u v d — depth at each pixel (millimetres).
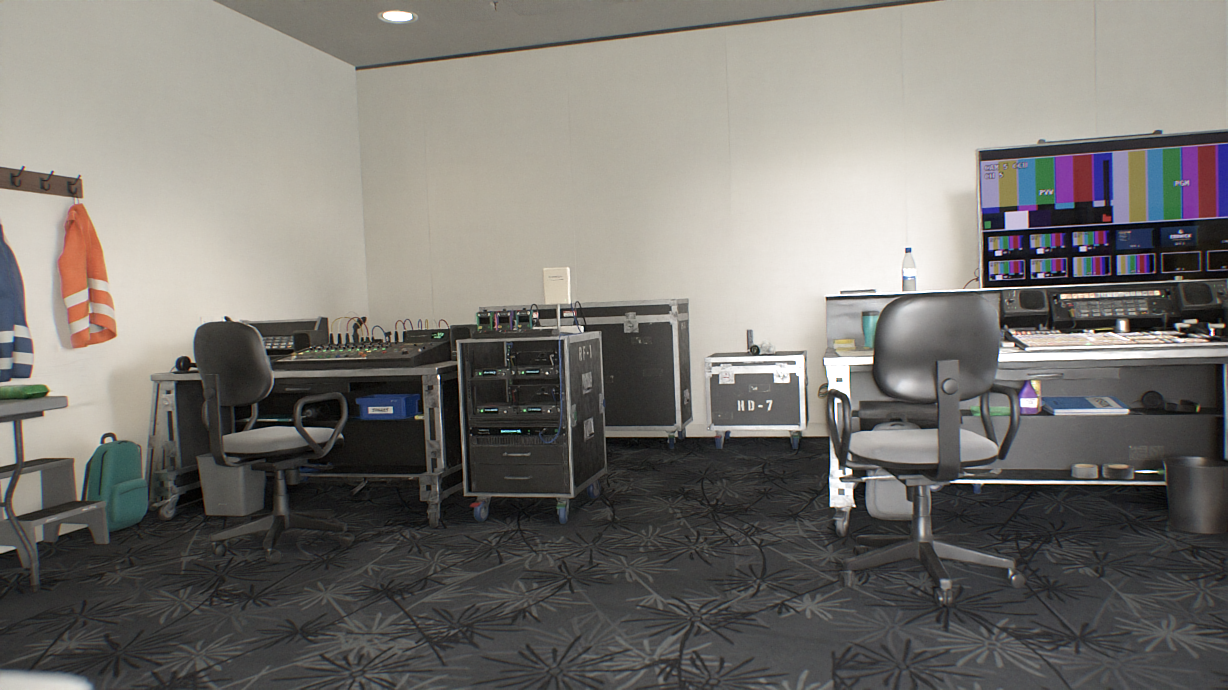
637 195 6590
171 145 5129
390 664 2557
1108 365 3496
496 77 6820
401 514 4448
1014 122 5920
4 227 4090
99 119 4635
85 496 4348
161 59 5074
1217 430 4009
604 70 6604
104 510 4107
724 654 2529
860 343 4395
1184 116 5668
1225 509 3527
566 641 2676
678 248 6532
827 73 6205
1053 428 4190
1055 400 4102
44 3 4333
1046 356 3485
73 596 3325
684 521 4069
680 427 6018
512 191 6835
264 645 2747
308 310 6394
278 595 3235
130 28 4857
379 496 4907
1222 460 3632
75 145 4484
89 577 3567
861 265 6213
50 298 4316
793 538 3708
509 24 6213
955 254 6054
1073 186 4405
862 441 3053
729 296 6456
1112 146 4352
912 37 6053
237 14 5732
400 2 5680
